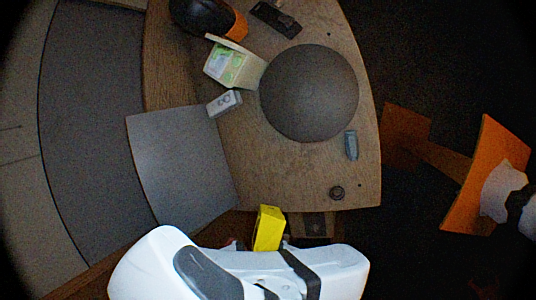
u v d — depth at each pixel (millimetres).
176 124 304
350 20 824
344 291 76
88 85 186
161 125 277
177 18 187
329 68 220
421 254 899
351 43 231
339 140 287
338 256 120
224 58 235
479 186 149
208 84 376
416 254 928
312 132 256
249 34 303
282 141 333
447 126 683
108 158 248
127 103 305
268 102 274
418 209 898
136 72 323
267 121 336
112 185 247
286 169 344
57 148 118
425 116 769
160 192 260
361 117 261
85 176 181
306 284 80
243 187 402
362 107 256
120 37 243
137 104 336
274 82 260
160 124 275
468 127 568
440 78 630
